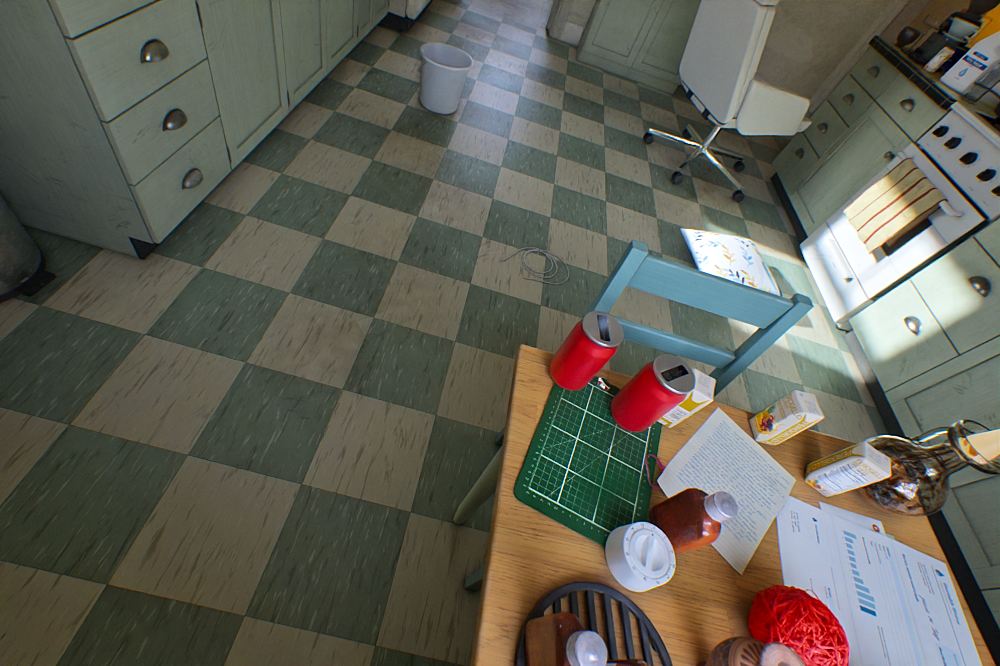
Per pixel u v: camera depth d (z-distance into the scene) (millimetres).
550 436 618
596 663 351
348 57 2696
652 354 1823
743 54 2165
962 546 1486
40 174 1274
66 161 1220
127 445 1151
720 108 2412
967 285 1697
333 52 2325
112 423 1173
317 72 2190
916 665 552
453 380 1512
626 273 791
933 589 624
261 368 1367
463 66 2524
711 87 2453
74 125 1124
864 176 2312
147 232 1385
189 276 1499
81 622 932
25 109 1112
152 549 1035
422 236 1905
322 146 2106
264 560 1076
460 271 1835
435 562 1166
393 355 1512
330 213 1849
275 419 1284
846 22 3403
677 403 578
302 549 1109
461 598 1131
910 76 2169
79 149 1180
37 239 1441
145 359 1295
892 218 1986
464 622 1102
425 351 1555
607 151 2803
